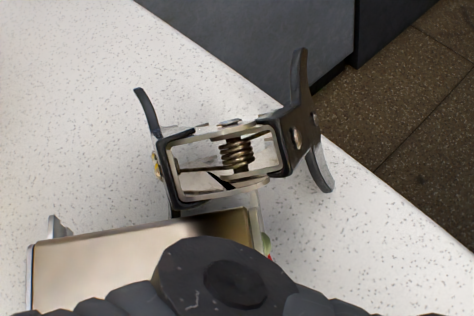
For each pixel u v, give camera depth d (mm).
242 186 72
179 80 151
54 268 89
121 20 174
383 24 1311
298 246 115
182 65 154
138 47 163
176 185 76
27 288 88
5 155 146
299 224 119
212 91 146
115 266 88
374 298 105
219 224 89
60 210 131
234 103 142
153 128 102
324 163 119
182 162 134
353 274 109
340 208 119
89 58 165
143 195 130
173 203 73
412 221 114
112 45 166
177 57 157
